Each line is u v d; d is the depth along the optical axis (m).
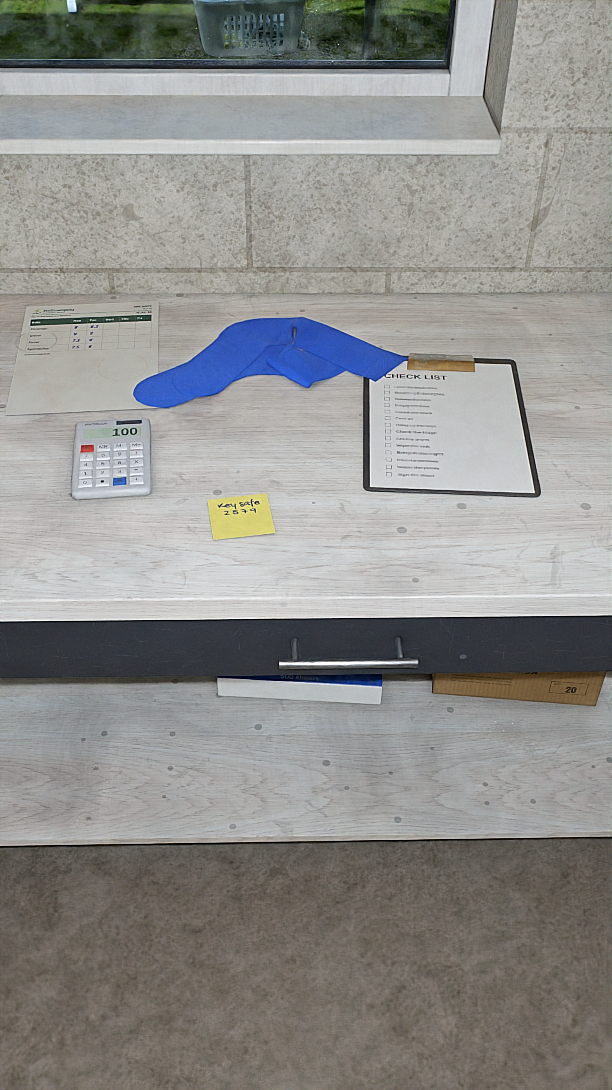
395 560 1.235
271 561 1.231
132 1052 1.643
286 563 1.229
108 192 1.583
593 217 1.628
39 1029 1.667
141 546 1.248
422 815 1.727
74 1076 1.615
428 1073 1.624
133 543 1.252
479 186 1.590
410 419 1.438
